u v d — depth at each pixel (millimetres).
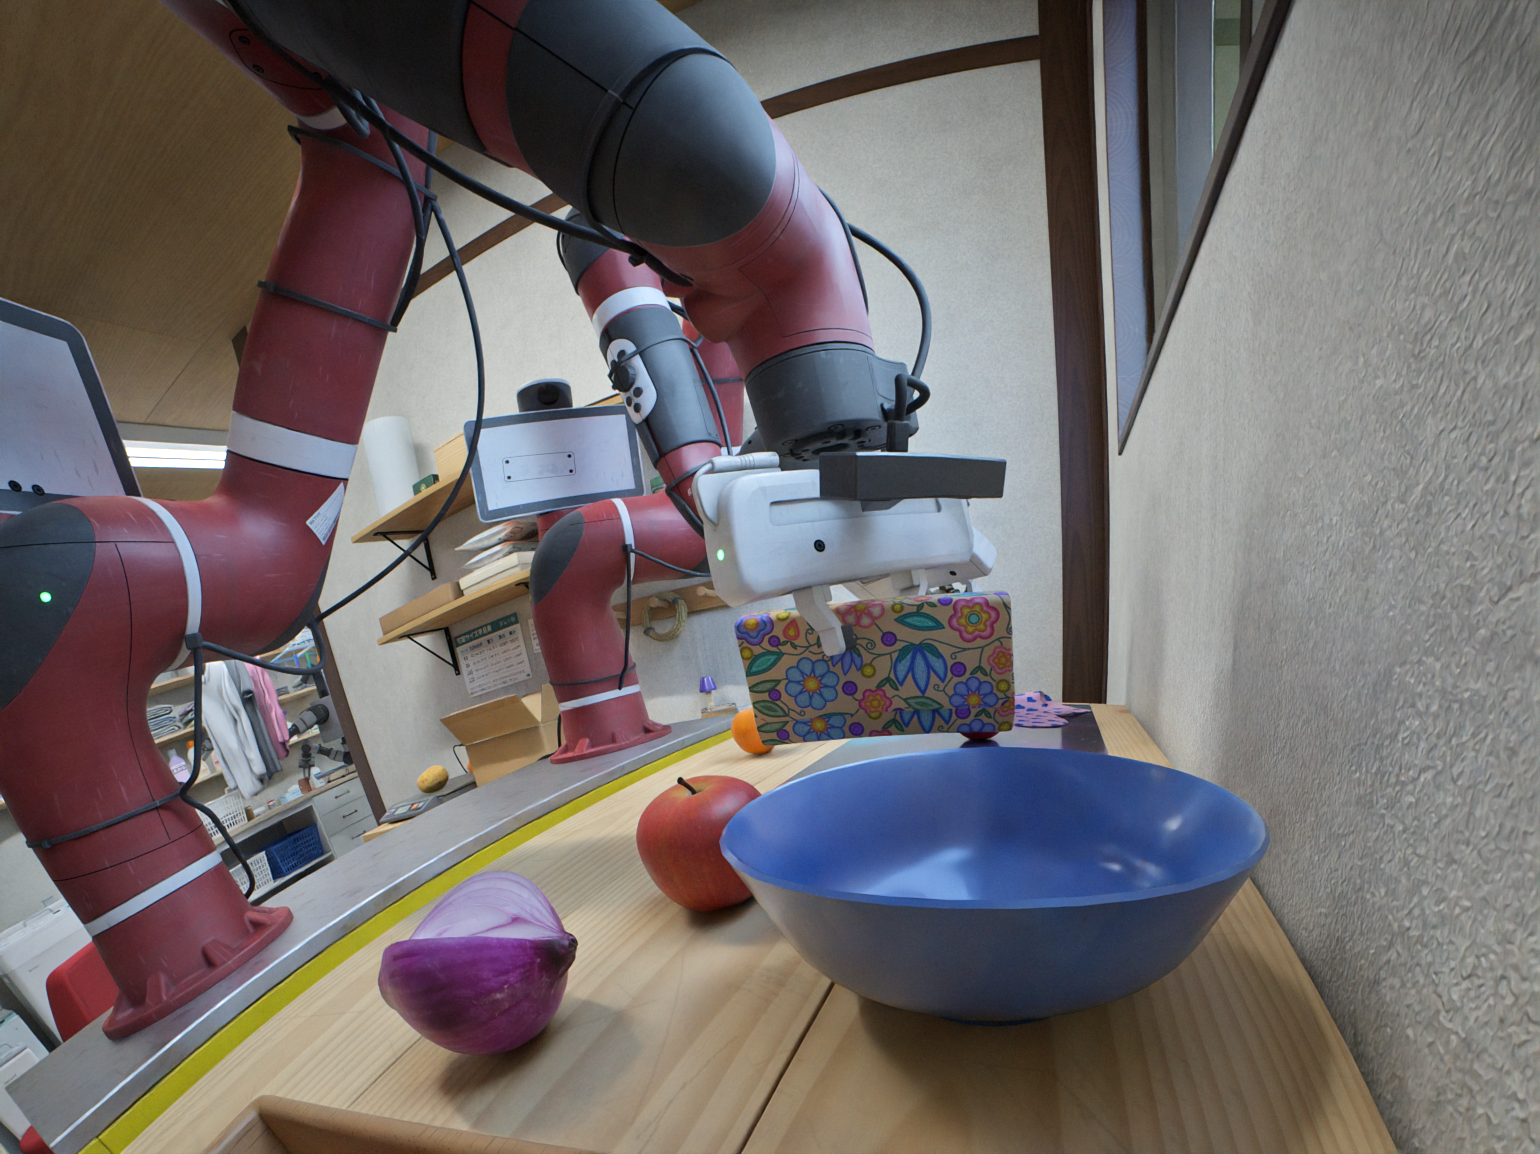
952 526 346
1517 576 81
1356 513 142
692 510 494
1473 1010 121
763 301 187
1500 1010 110
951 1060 187
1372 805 170
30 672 140
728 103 82
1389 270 77
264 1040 240
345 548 1174
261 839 2775
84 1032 299
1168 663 516
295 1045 231
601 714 801
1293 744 235
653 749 763
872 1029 202
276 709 1883
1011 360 832
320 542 295
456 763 1680
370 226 142
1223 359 221
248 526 232
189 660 246
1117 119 327
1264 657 259
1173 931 139
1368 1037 177
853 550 309
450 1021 169
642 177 99
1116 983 150
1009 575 1162
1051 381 851
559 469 581
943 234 649
